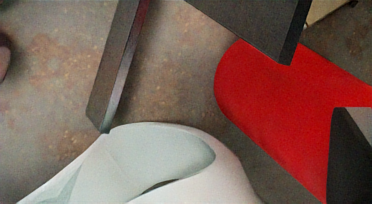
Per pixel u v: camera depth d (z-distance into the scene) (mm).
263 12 299
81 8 415
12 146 426
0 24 403
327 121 361
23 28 408
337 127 165
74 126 435
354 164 150
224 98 442
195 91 452
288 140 381
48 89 423
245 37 307
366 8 472
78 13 415
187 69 446
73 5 413
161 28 433
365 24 476
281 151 389
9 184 433
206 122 461
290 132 380
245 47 439
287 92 392
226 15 322
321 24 465
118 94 409
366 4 471
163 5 429
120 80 407
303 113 376
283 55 285
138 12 398
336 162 166
